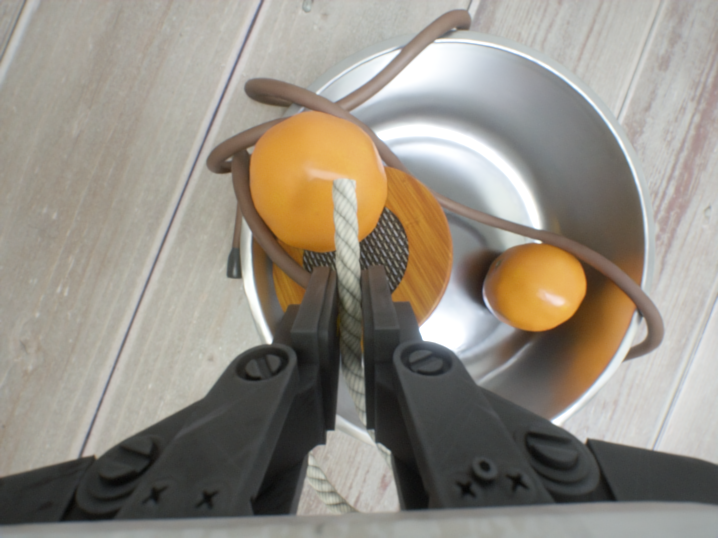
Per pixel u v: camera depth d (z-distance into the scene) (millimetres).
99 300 209
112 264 209
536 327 179
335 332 80
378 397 57
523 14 229
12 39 197
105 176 206
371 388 65
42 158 202
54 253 205
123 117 205
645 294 153
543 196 217
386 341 59
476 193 221
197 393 217
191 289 214
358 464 231
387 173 151
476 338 225
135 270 210
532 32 230
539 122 183
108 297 209
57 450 210
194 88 209
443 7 223
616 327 166
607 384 248
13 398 206
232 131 213
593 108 154
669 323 252
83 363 209
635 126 242
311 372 58
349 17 217
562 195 206
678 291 251
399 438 56
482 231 222
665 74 242
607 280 180
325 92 143
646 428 253
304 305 67
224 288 216
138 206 209
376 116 199
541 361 198
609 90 238
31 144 201
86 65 202
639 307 155
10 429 206
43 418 208
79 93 202
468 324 224
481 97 186
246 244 139
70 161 203
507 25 228
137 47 204
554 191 210
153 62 206
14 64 198
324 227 117
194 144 211
